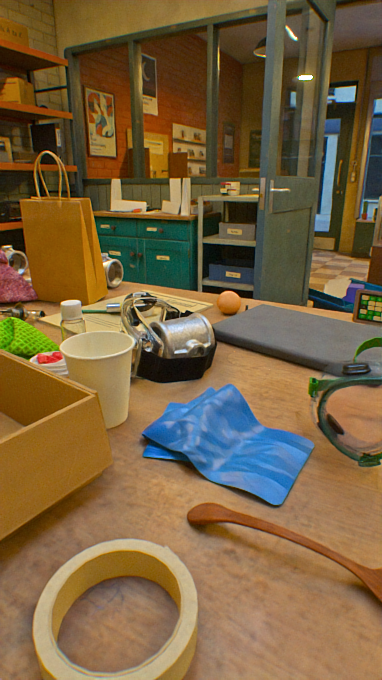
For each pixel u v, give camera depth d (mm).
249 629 245
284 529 292
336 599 263
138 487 362
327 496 351
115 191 3126
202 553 297
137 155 3387
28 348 601
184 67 5132
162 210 3042
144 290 1002
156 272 3041
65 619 250
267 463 381
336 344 630
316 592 267
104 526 320
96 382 419
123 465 391
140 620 250
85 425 335
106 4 3101
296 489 360
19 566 285
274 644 236
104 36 3193
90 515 331
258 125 6703
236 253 3233
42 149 3259
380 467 387
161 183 3352
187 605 235
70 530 316
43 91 3190
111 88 4091
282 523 323
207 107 2971
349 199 6388
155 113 4784
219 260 3074
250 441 423
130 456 404
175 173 5159
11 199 3333
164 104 4908
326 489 359
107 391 427
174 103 5086
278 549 300
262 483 357
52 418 312
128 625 247
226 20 2718
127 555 273
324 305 3338
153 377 519
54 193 3714
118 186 3147
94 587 271
